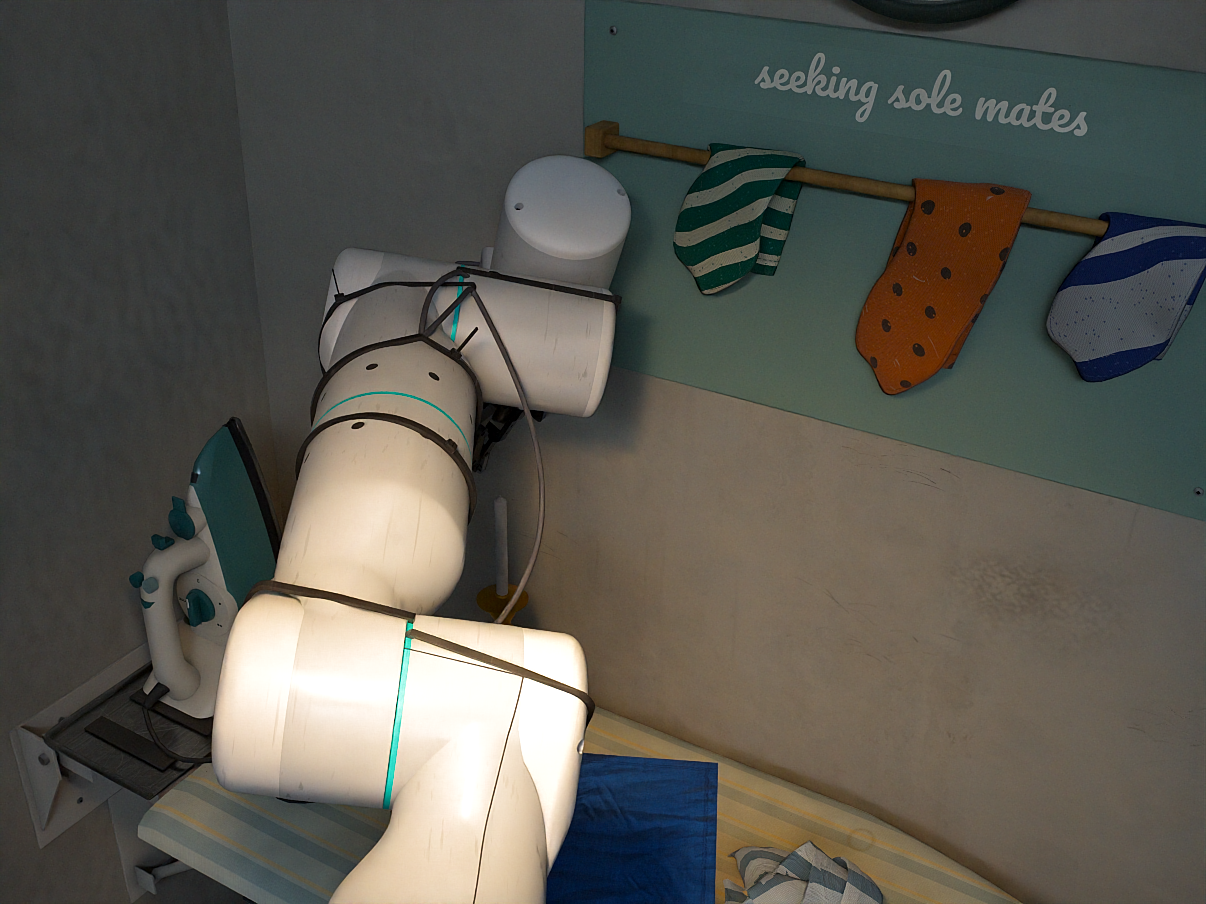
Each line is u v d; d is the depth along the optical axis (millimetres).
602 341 957
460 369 869
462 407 838
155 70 1290
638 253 1199
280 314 1493
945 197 994
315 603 662
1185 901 1187
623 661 1433
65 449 1315
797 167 1060
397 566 709
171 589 1293
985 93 982
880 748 1299
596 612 1424
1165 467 1026
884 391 1089
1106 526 1083
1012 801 1242
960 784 1266
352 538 701
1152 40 918
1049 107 962
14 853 1389
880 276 1086
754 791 1268
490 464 1417
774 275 1136
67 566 1355
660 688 1421
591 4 1122
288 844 1194
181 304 1402
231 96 1387
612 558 1381
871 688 1275
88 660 1414
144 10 1260
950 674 1221
